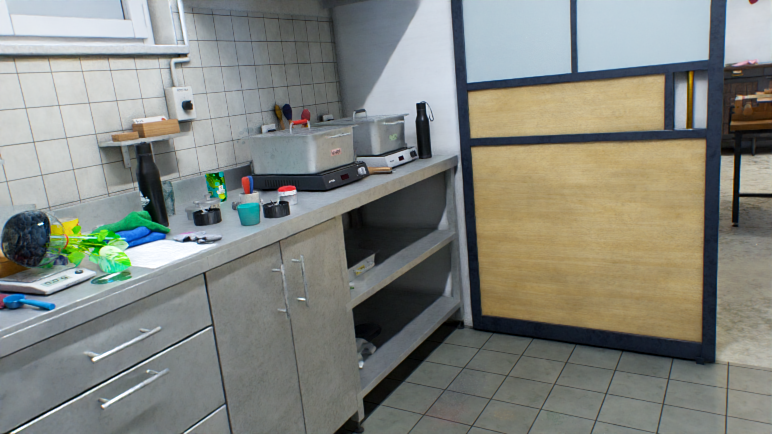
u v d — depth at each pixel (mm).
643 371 2465
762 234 4079
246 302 1668
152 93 2125
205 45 2327
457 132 2842
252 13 2545
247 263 1666
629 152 2439
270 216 1826
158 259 1473
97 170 1953
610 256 2580
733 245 3912
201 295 1526
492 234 2836
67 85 1860
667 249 2456
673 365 2491
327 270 1996
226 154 2438
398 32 2872
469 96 2728
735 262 3603
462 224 2947
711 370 2427
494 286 2898
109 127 1985
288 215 1847
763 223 4323
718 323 2832
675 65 2272
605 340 2670
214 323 1569
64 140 1857
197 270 1489
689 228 2395
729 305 3017
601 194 2535
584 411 2224
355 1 2867
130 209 2041
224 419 1611
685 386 2329
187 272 1462
